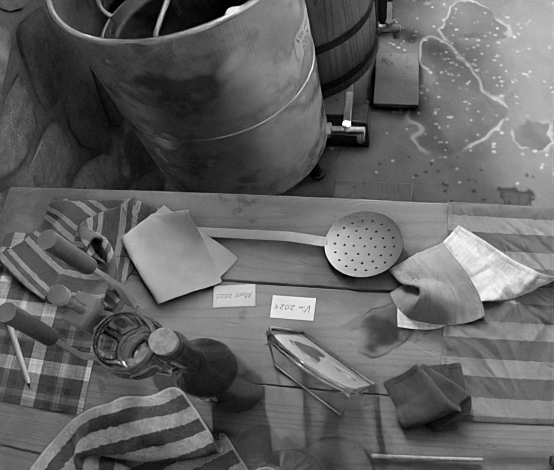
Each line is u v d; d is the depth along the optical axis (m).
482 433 0.750
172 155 1.180
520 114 1.935
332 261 0.875
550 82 1.971
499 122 1.935
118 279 0.921
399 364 0.808
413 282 0.825
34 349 0.899
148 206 0.963
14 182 1.081
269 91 1.032
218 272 0.904
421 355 0.808
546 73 1.989
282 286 0.882
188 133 1.077
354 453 0.767
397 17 2.192
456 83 2.025
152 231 0.928
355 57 1.722
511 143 1.895
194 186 1.298
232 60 0.918
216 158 1.160
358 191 1.834
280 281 0.886
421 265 0.849
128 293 0.831
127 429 0.772
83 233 0.912
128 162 1.544
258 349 0.848
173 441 0.789
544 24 2.082
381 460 0.758
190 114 1.019
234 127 1.073
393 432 0.771
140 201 0.970
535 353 0.780
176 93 0.961
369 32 1.713
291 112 1.129
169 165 1.244
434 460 0.738
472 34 2.107
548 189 1.808
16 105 1.051
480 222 0.873
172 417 0.814
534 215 0.862
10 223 1.007
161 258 0.914
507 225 0.864
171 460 0.782
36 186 1.152
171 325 0.883
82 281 0.924
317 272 0.882
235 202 0.952
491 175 1.860
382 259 0.864
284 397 0.814
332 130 1.354
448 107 1.989
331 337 0.839
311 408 0.802
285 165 1.260
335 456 0.769
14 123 1.051
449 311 0.813
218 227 0.938
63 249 0.653
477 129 1.936
